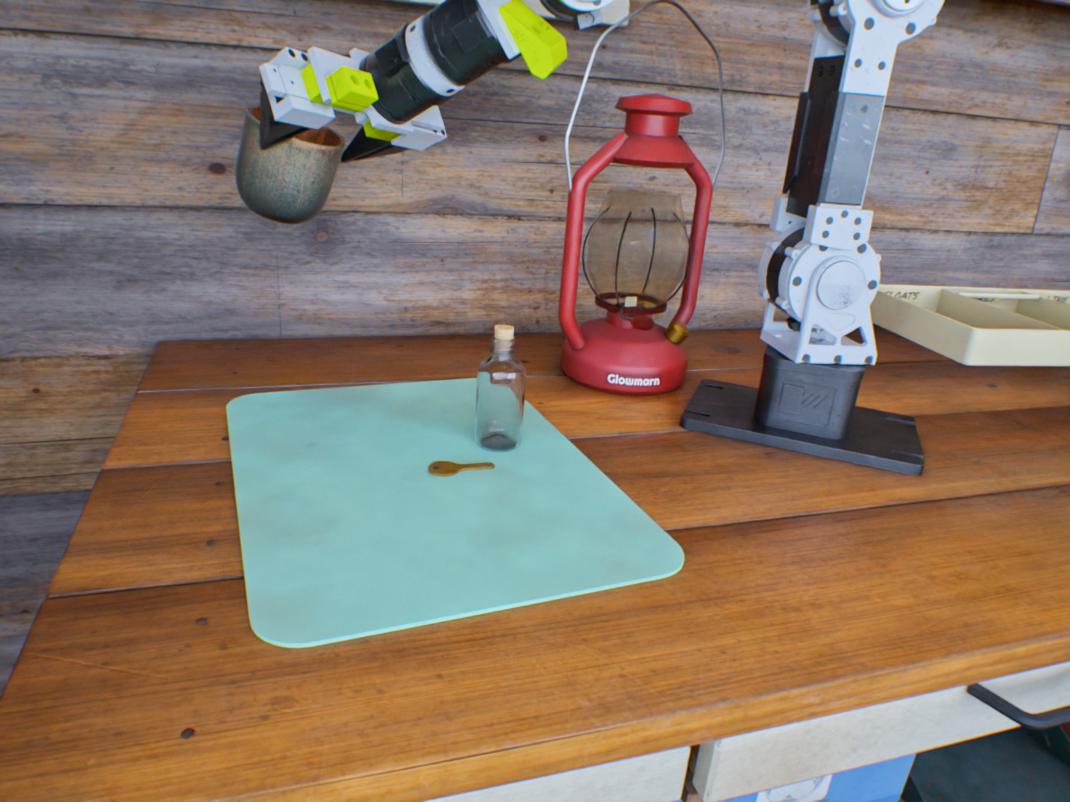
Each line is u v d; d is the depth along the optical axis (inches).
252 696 13.92
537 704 14.26
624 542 19.71
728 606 17.59
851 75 22.64
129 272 31.91
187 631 15.44
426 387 29.29
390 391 28.62
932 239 44.29
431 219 35.06
